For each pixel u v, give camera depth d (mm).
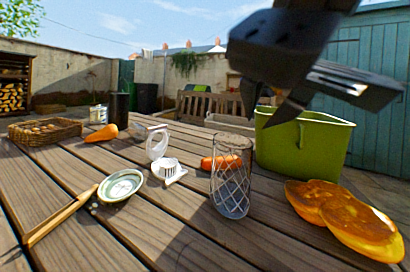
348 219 217
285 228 245
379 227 201
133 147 508
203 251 204
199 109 3530
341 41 1714
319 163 357
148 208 268
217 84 3318
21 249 196
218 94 1567
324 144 350
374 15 1593
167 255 197
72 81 4178
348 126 324
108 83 5230
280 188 342
